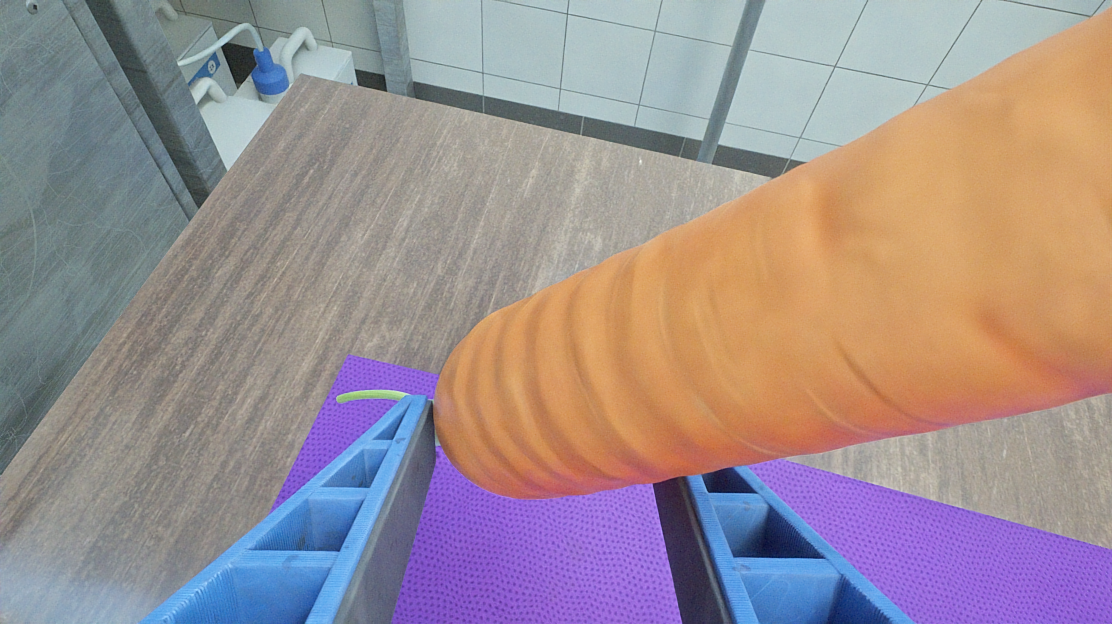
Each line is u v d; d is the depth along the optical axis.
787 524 0.085
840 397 0.053
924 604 0.233
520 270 0.302
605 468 0.081
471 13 1.153
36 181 0.495
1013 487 0.261
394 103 0.359
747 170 1.296
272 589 0.077
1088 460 0.269
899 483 0.258
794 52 1.081
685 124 1.242
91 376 0.259
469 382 0.099
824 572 0.076
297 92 0.358
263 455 0.247
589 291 0.077
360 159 0.334
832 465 0.260
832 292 0.050
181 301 0.281
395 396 0.151
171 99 0.631
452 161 0.338
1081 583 0.241
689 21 1.077
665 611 0.226
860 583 0.074
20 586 0.217
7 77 0.455
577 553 0.234
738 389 0.059
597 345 0.073
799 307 0.052
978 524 0.250
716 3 1.044
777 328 0.054
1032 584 0.239
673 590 0.230
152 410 0.253
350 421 0.256
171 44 1.121
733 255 0.058
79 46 0.506
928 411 0.051
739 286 0.057
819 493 0.253
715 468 0.075
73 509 0.231
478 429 0.098
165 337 0.271
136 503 0.234
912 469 0.262
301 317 0.281
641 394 0.068
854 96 1.120
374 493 0.090
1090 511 0.257
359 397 0.164
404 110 0.356
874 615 0.071
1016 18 0.964
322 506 0.089
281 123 0.344
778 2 1.021
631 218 0.325
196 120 0.674
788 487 0.253
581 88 1.228
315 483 0.092
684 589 0.089
